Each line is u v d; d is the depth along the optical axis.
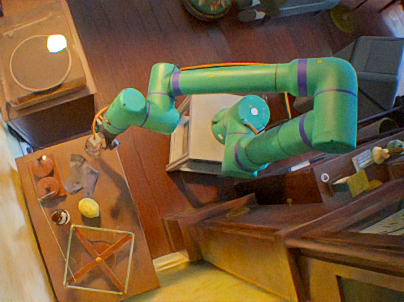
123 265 1.392
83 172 1.406
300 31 2.252
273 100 2.197
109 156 1.435
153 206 2.132
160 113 1.063
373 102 1.571
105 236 1.404
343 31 2.252
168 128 1.089
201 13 2.140
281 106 2.193
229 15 2.260
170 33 2.244
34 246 1.450
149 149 2.167
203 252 1.585
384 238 0.429
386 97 1.475
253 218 1.162
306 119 0.803
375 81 1.438
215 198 2.135
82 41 2.240
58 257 1.396
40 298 1.246
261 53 2.231
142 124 1.076
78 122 1.895
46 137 2.001
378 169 1.225
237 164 1.261
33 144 2.067
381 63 1.423
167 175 2.150
